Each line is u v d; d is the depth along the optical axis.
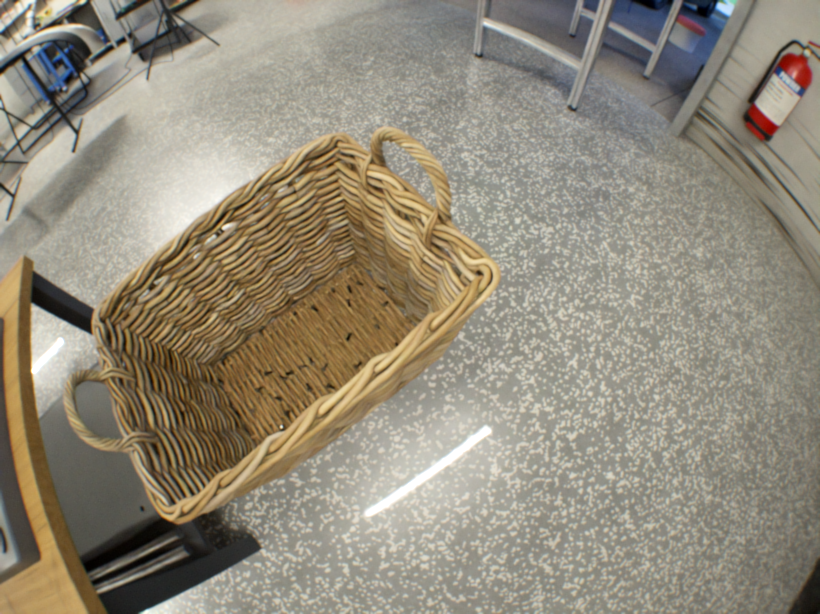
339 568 0.541
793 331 0.703
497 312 0.772
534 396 0.688
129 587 0.210
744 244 0.857
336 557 0.552
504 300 0.785
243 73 1.338
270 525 0.577
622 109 1.153
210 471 0.448
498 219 0.884
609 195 0.927
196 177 1.008
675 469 0.587
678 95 1.286
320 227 0.663
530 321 0.761
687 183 0.970
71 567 0.151
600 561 0.517
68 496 0.406
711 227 0.884
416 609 0.499
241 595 0.496
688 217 0.899
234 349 0.735
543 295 0.788
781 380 0.640
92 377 0.341
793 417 0.581
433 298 0.598
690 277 0.802
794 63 0.404
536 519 0.576
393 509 0.598
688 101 0.936
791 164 0.698
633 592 0.466
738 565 0.426
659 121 1.138
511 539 0.561
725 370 0.677
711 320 0.742
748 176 0.922
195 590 0.486
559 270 0.816
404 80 1.200
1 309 0.273
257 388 0.674
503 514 0.586
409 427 0.670
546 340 0.740
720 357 0.694
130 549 0.403
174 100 1.303
